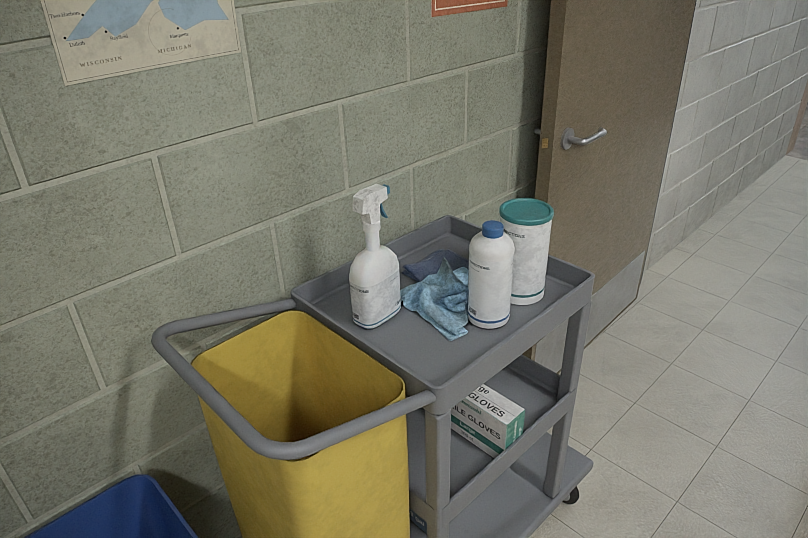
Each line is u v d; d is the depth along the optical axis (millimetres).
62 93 856
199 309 1164
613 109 1844
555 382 1478
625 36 1737
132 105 934
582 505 1782
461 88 1476
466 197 1654
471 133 1568
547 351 2119
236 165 1108
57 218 914
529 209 1210
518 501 1619
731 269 2917
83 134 897
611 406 2137
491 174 1700
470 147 1587
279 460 871
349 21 1169
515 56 1590
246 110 1081
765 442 1962
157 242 1050
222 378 1140
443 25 1354
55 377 1002
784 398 2137
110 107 911
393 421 988
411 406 944
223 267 1169
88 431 1083
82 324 1006
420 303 1234
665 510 1754
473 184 1656
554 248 1870
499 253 1105
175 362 937
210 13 967
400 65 1306
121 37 884
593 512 1759
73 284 969
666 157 2492
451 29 1377
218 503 1394
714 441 1977
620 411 2114
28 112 833
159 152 998
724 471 1868
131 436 1155
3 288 892
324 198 1296
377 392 1092
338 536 997
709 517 1726
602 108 1785
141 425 1162
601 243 2150
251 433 801
